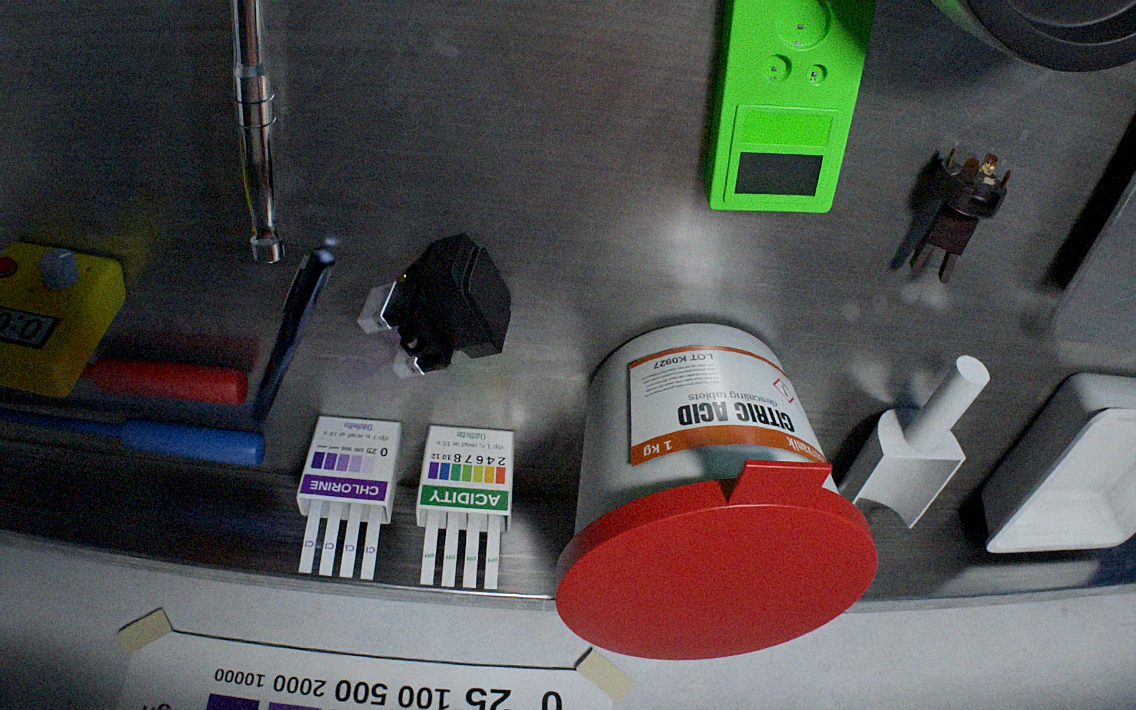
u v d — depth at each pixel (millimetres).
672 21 275
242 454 427
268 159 295
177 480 456
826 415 445
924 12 268
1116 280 336
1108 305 349
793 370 416
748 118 289
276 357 383
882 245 354
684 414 328
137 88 281
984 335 399
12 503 415
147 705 361
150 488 447
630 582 317
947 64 284
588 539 302
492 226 343
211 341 390
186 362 401
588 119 306
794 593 332
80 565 419
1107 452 484
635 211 339
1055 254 357
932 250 356
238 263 352
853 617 477
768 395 343
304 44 275
